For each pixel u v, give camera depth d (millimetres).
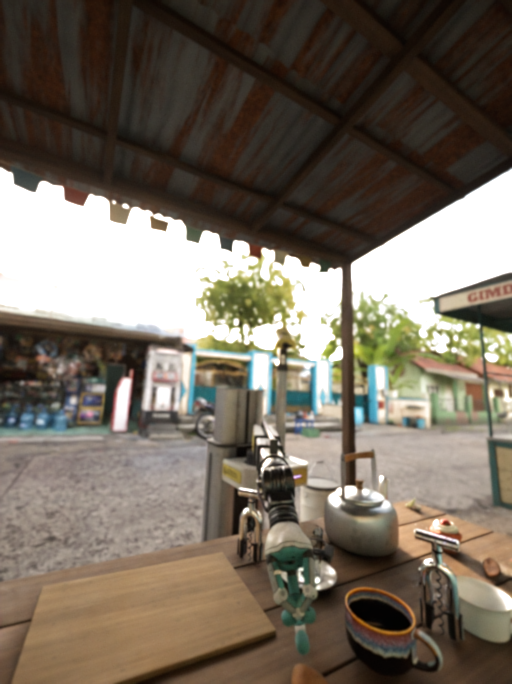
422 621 538
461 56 1245
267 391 10767
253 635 497
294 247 2421
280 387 1543
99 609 539
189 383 9464
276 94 1377
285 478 647
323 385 12060
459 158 1728
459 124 1533
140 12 1108
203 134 1578
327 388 12139
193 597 582
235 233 2379
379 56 1243
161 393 7279
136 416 9717
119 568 679
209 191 1963
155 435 6761
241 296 11447
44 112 1404
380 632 436
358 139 1556
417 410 12359
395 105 1443
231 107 1441
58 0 1064
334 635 517
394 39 1138
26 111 1438
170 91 1368
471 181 1822
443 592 646
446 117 1498
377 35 1128
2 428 7402
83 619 515
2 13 1099
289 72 1291
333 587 650
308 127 1537
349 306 2593
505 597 560
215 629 506
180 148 1653
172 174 1831
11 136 1566
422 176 1793
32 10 1087
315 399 11718
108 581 618
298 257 2501
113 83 1233
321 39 1186
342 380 2521
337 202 2055
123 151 1670
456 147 1664
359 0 1048
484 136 1535
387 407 13602
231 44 1193
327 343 19690
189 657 451
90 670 423
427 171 1779
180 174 1817
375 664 432
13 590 592
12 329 7941
